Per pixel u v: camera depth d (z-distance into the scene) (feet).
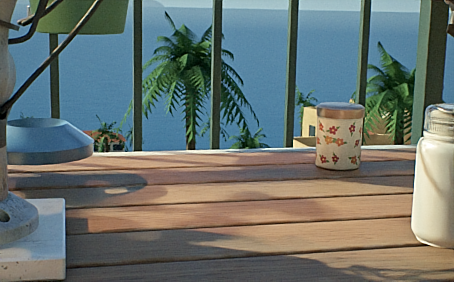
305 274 1.558
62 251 1.509
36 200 1.896
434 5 3.418
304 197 2.213
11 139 2.137
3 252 1.495
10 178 2.357
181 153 2.835
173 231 1.837
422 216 1.763
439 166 1.712
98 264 1.605
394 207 2.107
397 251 1.720
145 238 1.776
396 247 1.777
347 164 2.564
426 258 1.676
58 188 2.265
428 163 1.733
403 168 2.635
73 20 2.591
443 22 3.446
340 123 2.534
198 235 1.809
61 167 2.532
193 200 2.137
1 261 1.455
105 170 2.531
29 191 2.198
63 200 1.908
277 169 2.574
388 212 2.053
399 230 1.886
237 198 2.170
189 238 1.784
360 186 2.350
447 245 1.746
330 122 2.546
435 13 3.427
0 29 1.544
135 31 3.141
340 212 2.042
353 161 2.572
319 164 2.606
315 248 1.732
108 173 2.456
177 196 2.177
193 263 1.610
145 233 1.816
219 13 3.214
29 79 1.679
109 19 2.648
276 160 2.726
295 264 1.618
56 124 2.320
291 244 1.755
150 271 1.556
